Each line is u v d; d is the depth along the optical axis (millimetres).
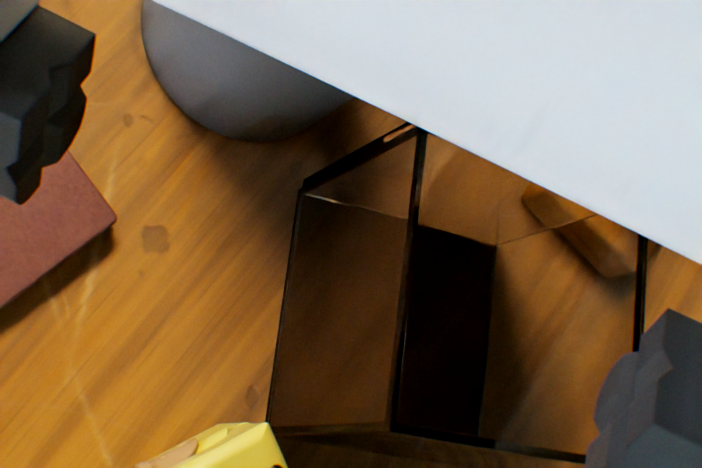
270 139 311
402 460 314
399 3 72
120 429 275
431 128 80
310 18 75
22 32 116
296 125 299
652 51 68
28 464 262
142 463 250
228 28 79
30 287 271
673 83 69
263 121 291
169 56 286
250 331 299
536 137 76
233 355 295
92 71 291
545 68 71
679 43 67
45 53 115
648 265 379
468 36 72
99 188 285
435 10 71
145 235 289
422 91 77
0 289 259
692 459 111
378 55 75
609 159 75
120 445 274
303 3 74
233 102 282
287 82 262
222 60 266
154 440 279
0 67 112
